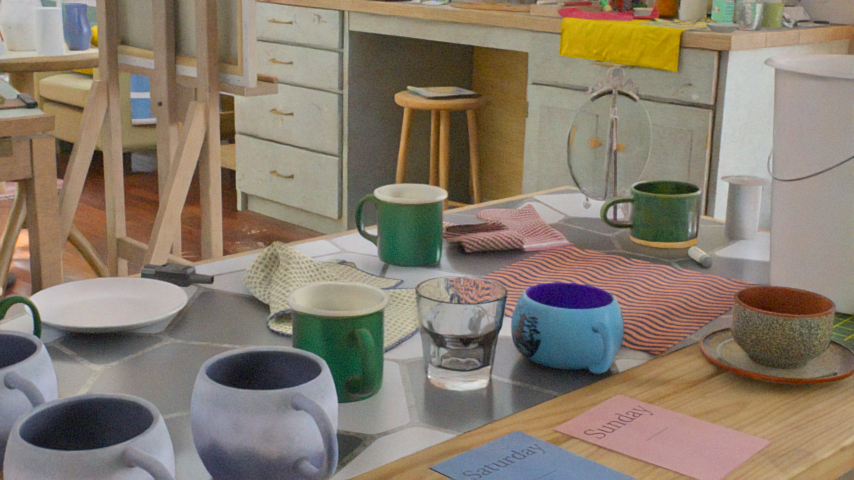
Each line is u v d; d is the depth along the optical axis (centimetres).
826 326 109.8
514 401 104.6
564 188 191.5
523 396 105.8
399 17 398.7
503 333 122.0
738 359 113.7
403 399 104.4
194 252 423.6
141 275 135.7
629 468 92.5
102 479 73.6
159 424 77.8
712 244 158.9
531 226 159.5
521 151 455.4
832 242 128.6
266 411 83.0
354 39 421.2
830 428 101.0
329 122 430.7
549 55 350.5
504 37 365.9
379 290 106.2
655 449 95.7
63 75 553.7
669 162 325.8
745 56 315.3
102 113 296.6
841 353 114.9
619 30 329.5
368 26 410.8
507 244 152.0
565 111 349.5
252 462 83.7
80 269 399.6
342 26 421.5
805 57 143.3
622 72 167.6
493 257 150.0
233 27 265.5
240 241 439.6
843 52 353.0
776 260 136.8
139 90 524.3
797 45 333.2
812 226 129.9
